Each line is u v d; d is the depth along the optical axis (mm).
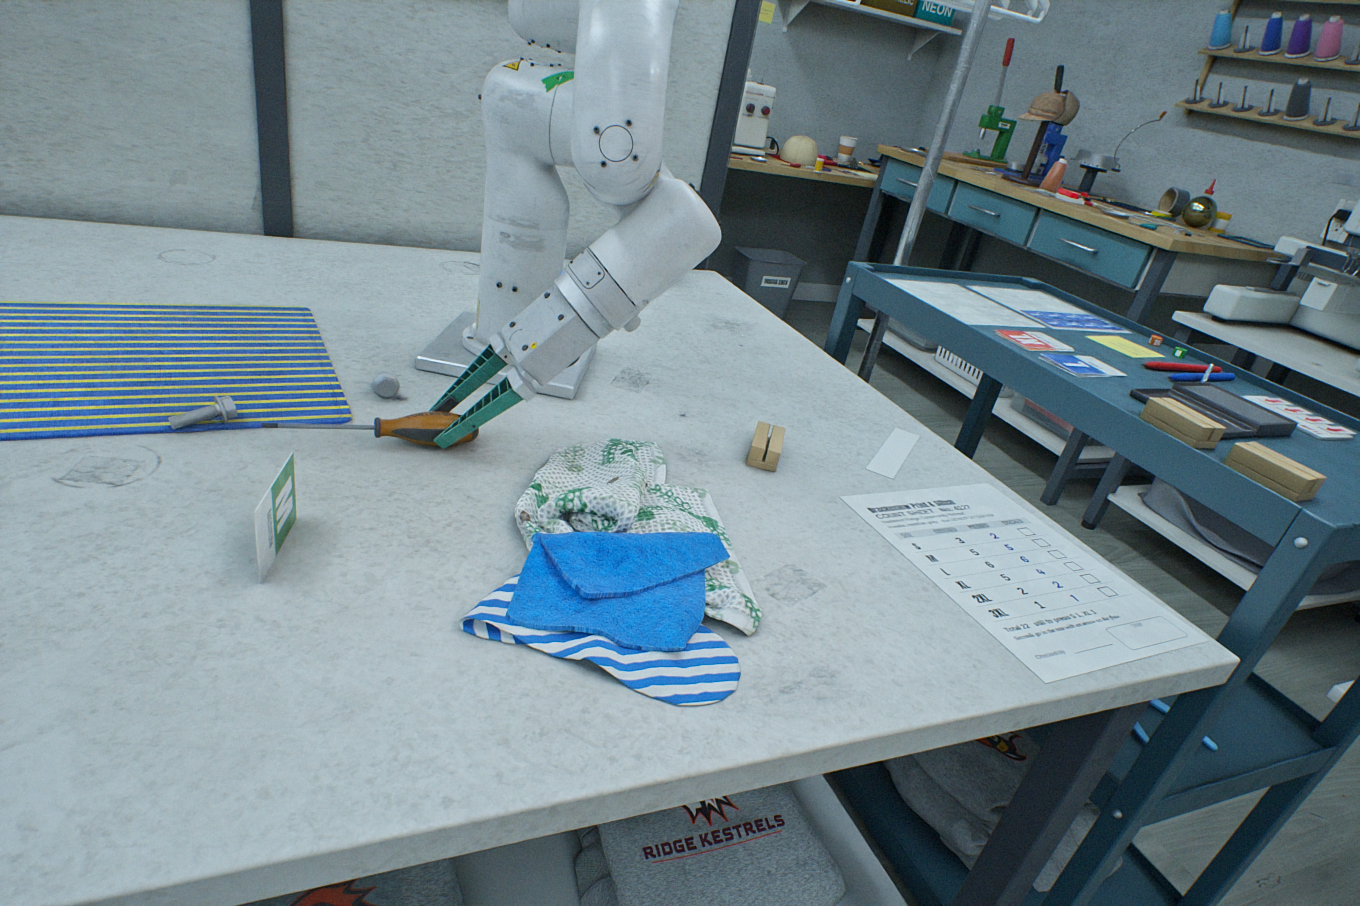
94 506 603
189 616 524
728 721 530
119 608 519
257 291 1038
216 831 401
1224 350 2841
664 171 728
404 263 1251
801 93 3873
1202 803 899
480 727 488
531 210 869
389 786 441
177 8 1082
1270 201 2687
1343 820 1659
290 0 1123
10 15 1026
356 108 1219
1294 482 726
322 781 437
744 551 713
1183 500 2445
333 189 1263
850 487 860
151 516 605
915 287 1209
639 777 477
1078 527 2623
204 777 426
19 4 1024
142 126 1134
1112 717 743
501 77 822
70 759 421
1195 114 2899
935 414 3291
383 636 540
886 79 3998
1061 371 959
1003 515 868
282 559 590
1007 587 740
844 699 569
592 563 620
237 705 470
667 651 575
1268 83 2678
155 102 1125
